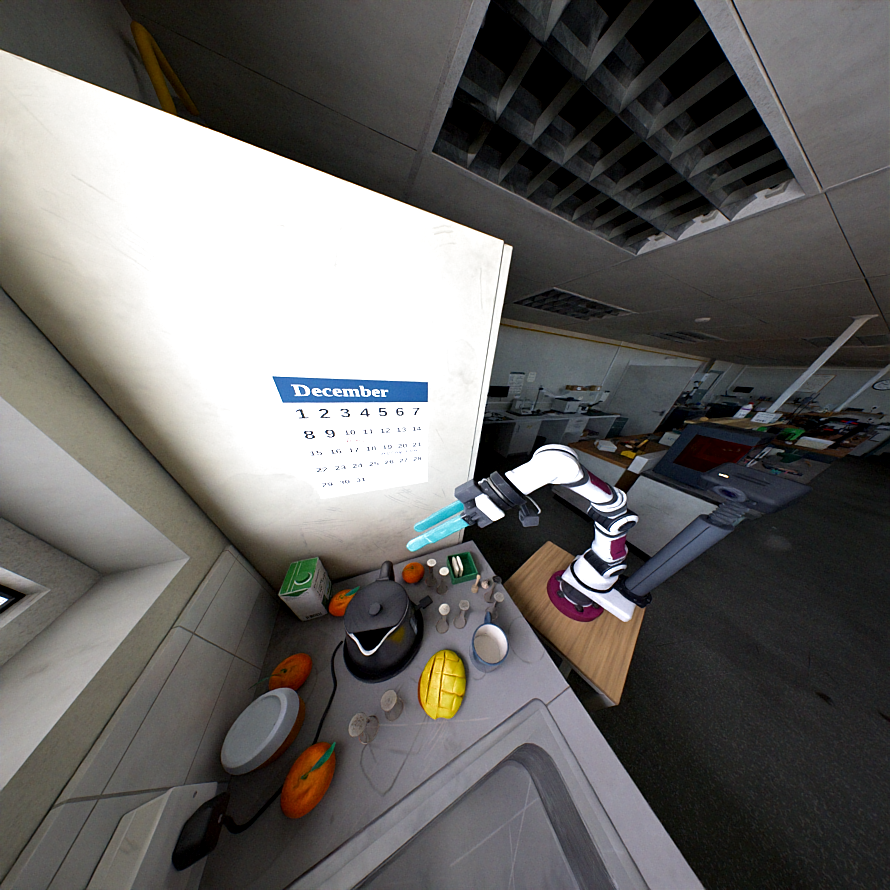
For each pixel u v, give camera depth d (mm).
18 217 187
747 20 388
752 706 960
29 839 167
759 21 388
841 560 1843
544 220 936
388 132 624
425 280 327
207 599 351
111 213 203
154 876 198
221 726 334
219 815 241
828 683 1055
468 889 332
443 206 898
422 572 646
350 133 633
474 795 405
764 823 704
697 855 649
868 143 563
